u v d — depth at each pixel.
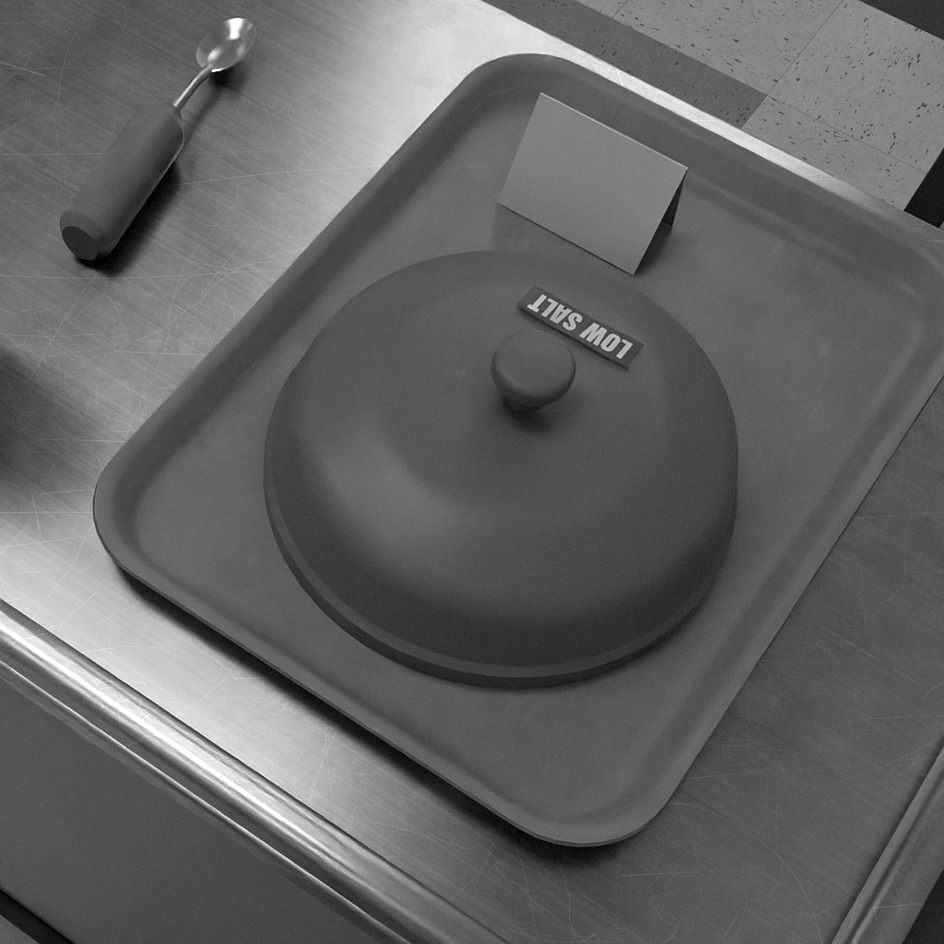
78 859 0.933
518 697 0.587
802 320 0.671
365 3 0.758
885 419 0.636
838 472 0.632
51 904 1.224
